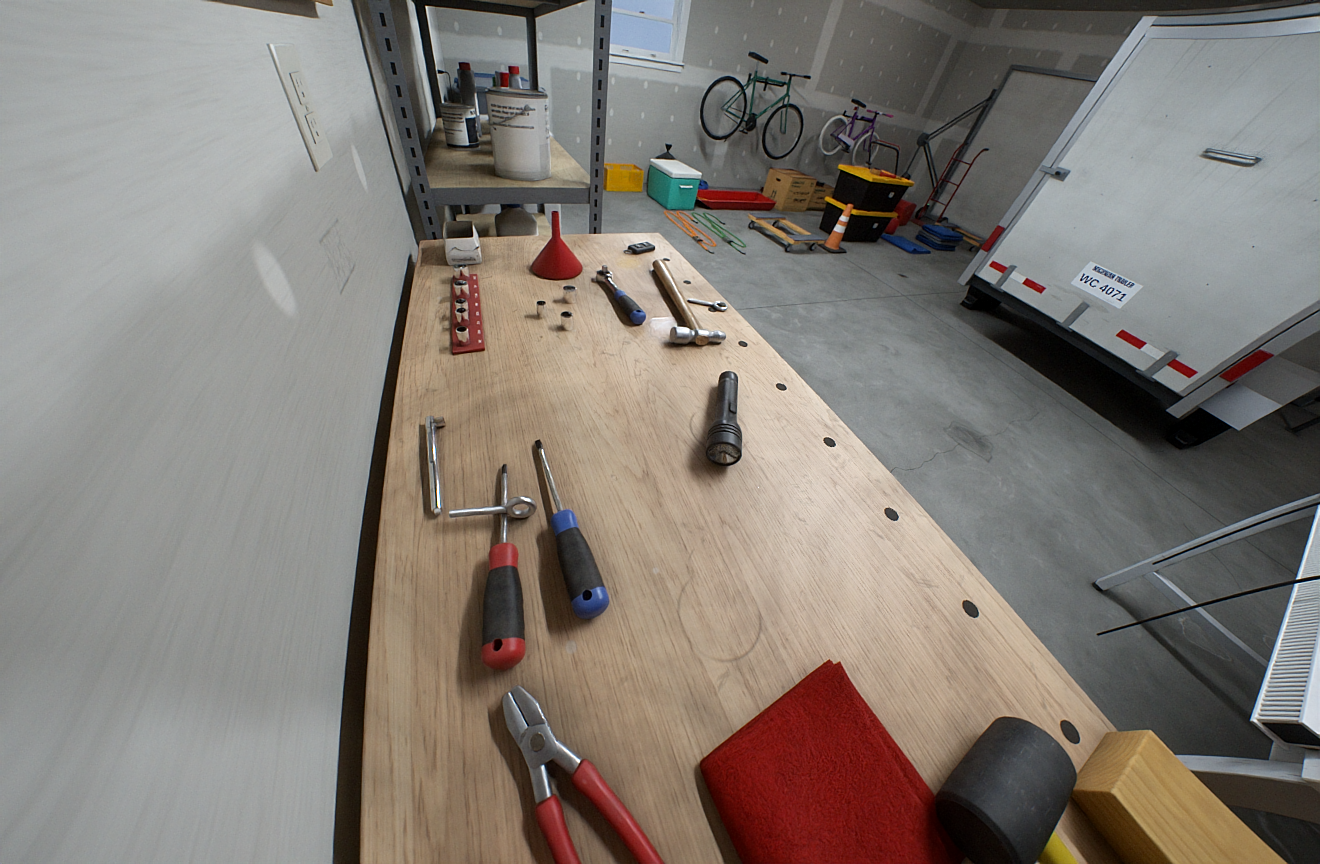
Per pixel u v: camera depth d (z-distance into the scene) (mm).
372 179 600
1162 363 1736
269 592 219
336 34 488
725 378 529
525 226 1247
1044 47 4054
